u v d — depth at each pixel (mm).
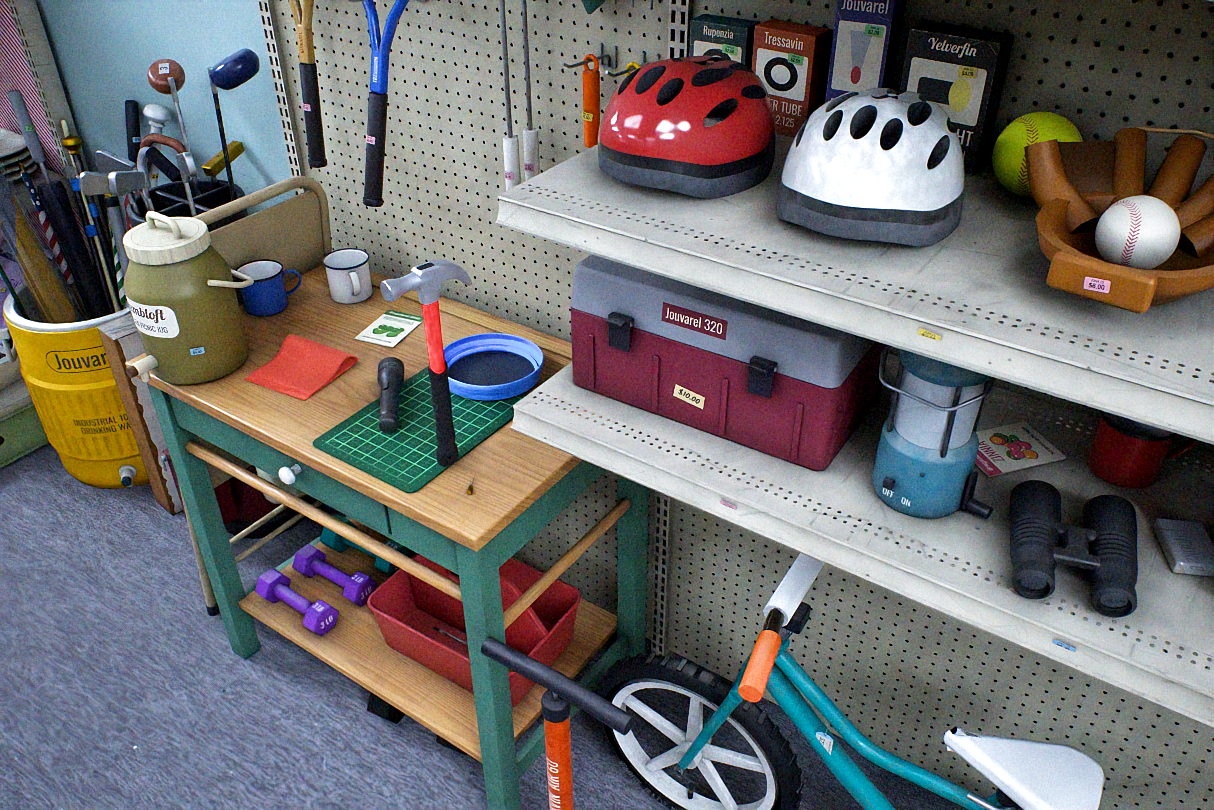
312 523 2554
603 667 1982
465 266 1932
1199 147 1031
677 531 1942
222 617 2141
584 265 1297
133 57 2331
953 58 1176
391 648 2001
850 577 1738
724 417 1269
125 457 2607
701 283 1066
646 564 1962
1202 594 1063
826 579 1773
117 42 2340
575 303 1320
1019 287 991
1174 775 1544
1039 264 1032
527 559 2288
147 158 2306
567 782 1511
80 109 2580
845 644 1827
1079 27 1134
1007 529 1149
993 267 1027
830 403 1177
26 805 1898
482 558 1449
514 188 1206
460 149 1790
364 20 1775
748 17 1357
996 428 1306
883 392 1382
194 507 1945
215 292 1647
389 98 1833
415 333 1847
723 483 1221
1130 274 882
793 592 1389
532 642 1905
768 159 1216
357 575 2087
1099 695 1554
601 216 1137
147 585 2376
